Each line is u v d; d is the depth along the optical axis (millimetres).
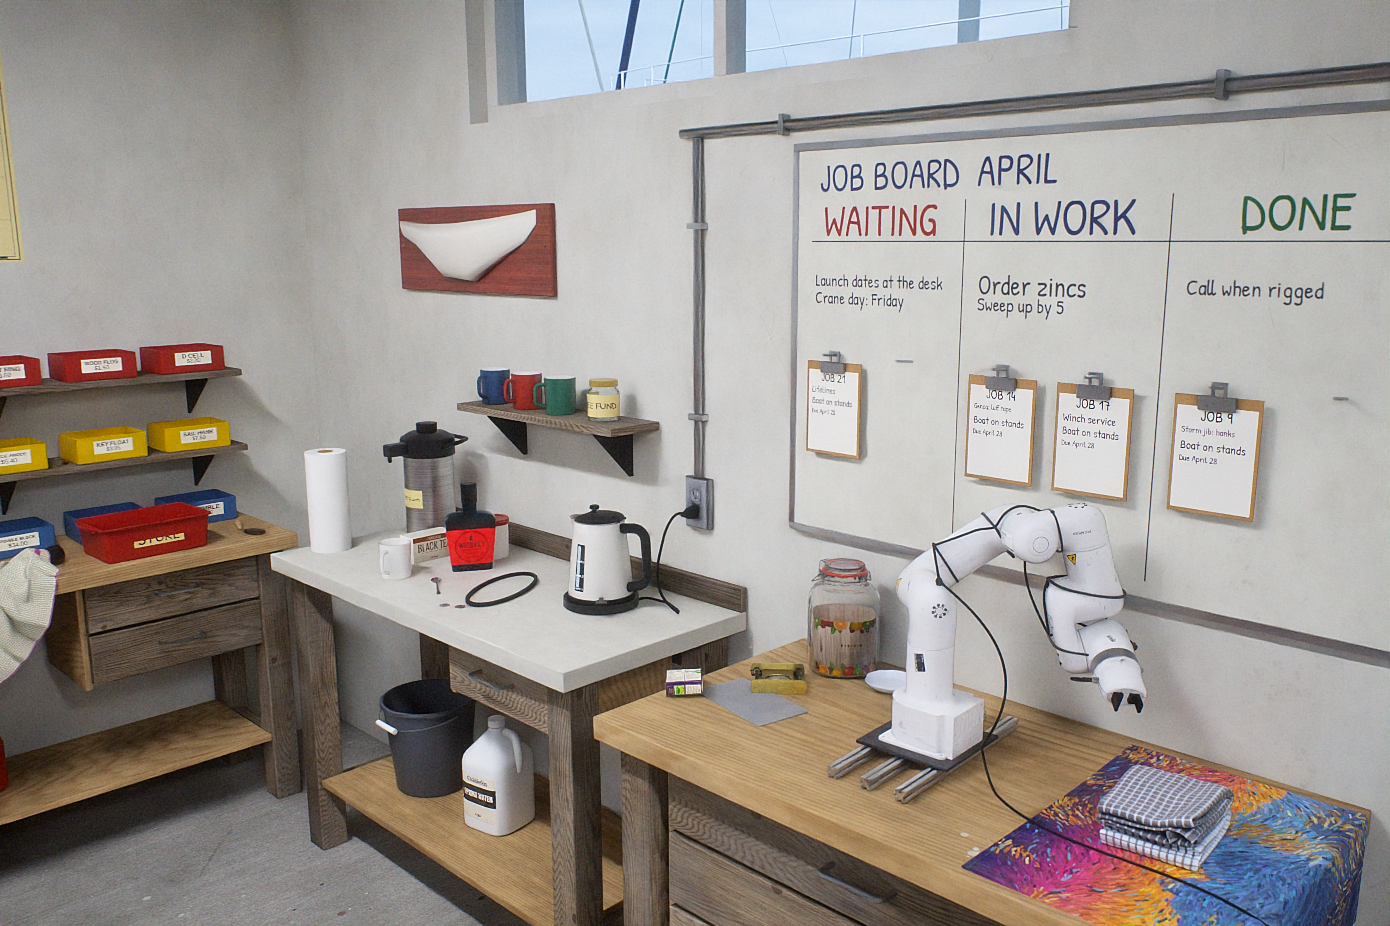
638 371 2910
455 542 3073
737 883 2066
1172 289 1928
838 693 2314
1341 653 1840
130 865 3337
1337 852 1716
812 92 2411
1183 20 1873
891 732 2051
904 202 2270
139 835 3505
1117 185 1968
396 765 3269
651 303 2842
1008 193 2112
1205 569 1956
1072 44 2069
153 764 3476
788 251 2516
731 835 2059
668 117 2712
